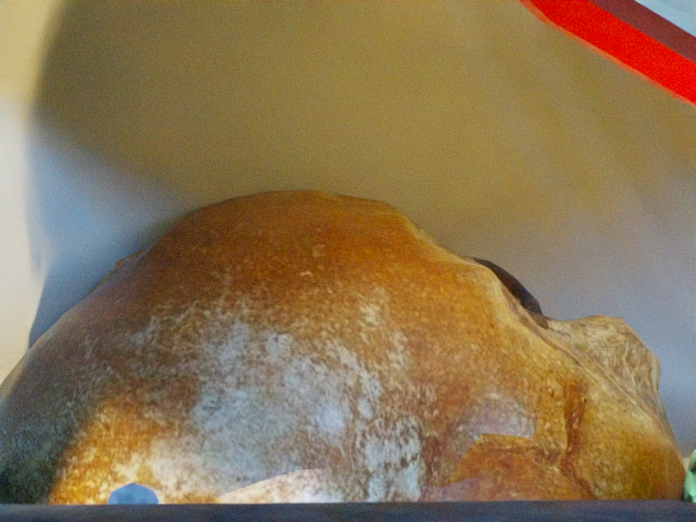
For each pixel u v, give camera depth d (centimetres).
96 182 15.5
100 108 15.2
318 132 15.8
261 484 11.9
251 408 12.0
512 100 16.1
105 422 12.5
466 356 13.0
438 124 16.1
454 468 13.0
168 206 15.8
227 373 12.2
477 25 15.6
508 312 13.7
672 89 10.4
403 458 12.6
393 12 15.4
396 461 12.5
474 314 13.3
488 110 16.1
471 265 13.7
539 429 13.3
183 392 12.2
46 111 15.0
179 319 12.6
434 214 16.6
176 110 15.3
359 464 12.2
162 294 13.0
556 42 15.9
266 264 13.0
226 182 15.8
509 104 16.1
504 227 16.8
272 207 14.2
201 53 15.1
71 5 14.6
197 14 14.9
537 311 15.8
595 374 14.0
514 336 13.4
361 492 12.2
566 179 16.7
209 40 15.1
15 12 14.5
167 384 12.3
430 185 16.4
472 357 13.0
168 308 12.8
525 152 16.5
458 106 16.0
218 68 15.2
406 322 12.8
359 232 13.7
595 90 16.3
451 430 13.0
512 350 13.3
